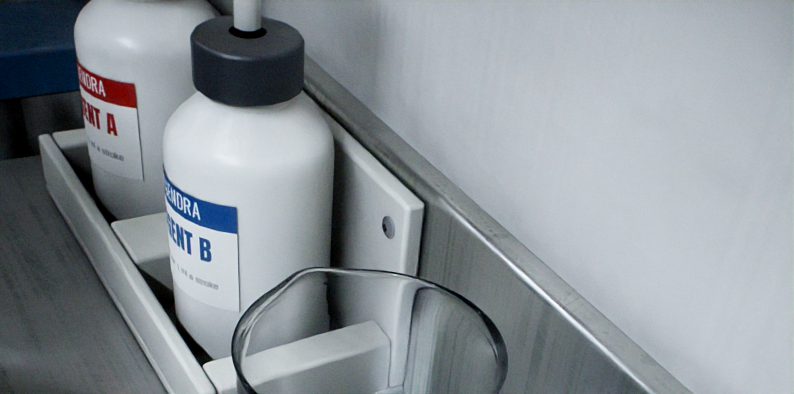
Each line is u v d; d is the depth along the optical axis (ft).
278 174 1.068
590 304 0.962
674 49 0.799
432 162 1.165
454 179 1.134
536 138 0.984
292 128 1.080
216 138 1.058
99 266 1.379
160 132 1.331
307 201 1.113
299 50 1.049
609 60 0.866
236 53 1.015
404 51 1.151
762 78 0.734
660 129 0.837
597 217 0.938
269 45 1.035
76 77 2.035
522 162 1.015
